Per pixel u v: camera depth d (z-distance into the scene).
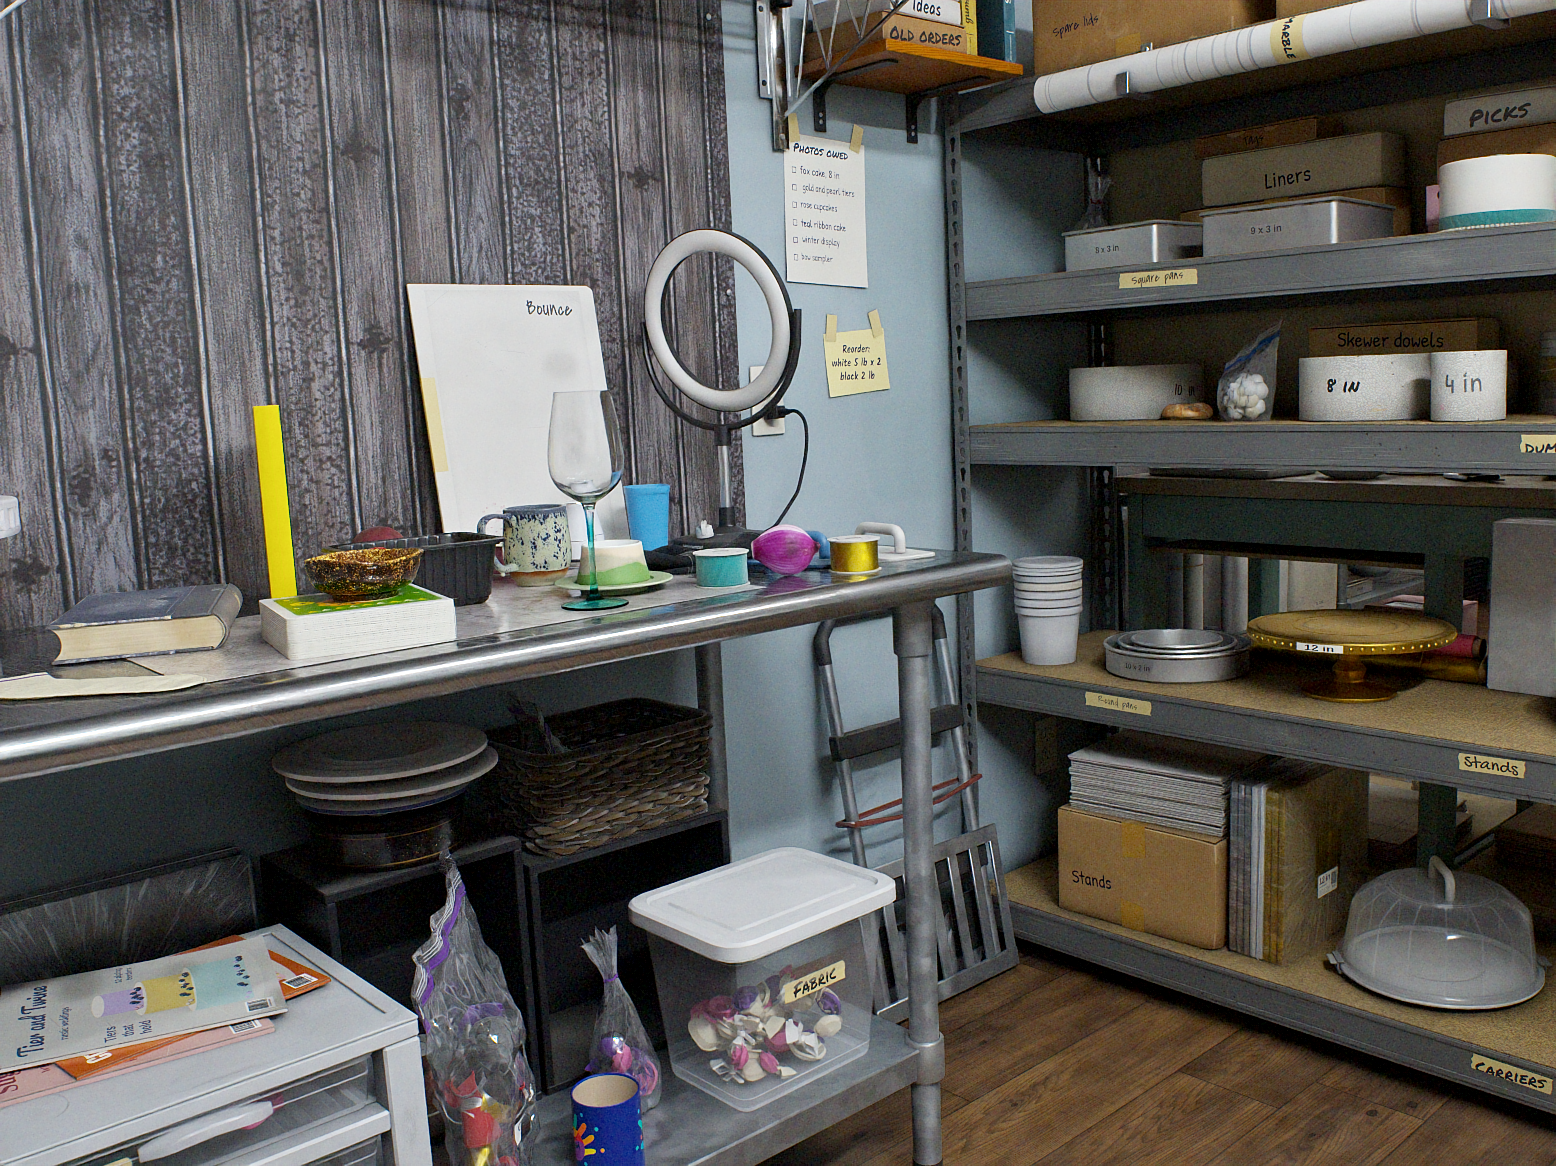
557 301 1.994
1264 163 2.394
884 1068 1.797
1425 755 1.968
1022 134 2.643
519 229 1.956
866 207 2.413
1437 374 1.926
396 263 1.835
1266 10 2.193
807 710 2.407
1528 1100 1.905
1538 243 1.763
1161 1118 2.032
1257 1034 2.276
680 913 1.737
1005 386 2.699
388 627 1.295
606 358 2.069
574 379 2.001
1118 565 3.049
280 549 1.526
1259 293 2.078
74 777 1.614
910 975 1.841
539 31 1.952
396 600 1.335
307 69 1.732
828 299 2.369
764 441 2.296
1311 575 4.755
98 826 1.636
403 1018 1.342
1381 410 2.039
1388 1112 2.005
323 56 1.744
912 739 1.787
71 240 1.563
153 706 1.092
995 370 2.675
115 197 1.592
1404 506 2.444
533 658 1.313
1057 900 2.612
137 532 1.638
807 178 2.316
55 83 1.537
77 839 1.620
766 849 2.367
